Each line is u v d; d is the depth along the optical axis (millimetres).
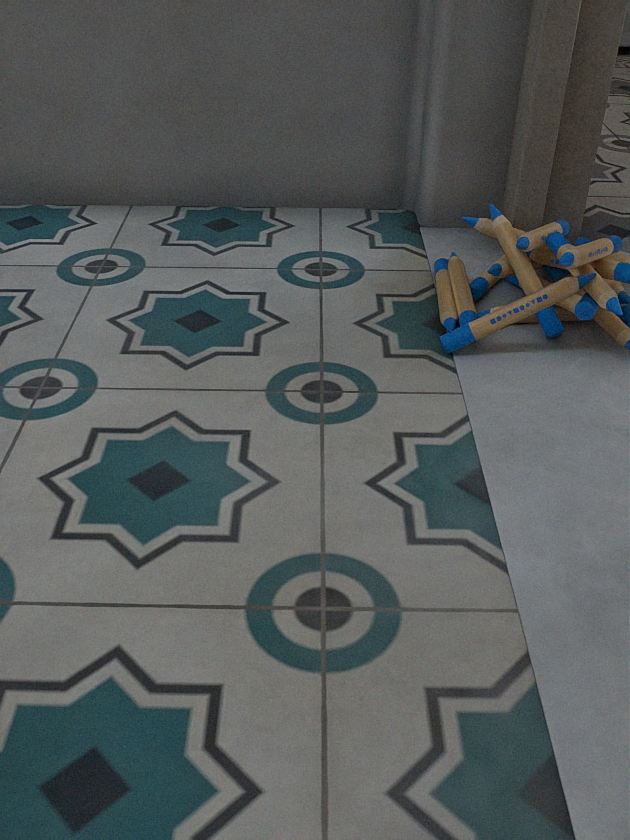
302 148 828
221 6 751
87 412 557
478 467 514
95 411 558
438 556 450
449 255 770
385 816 329
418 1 747
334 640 402
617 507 483
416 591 429
